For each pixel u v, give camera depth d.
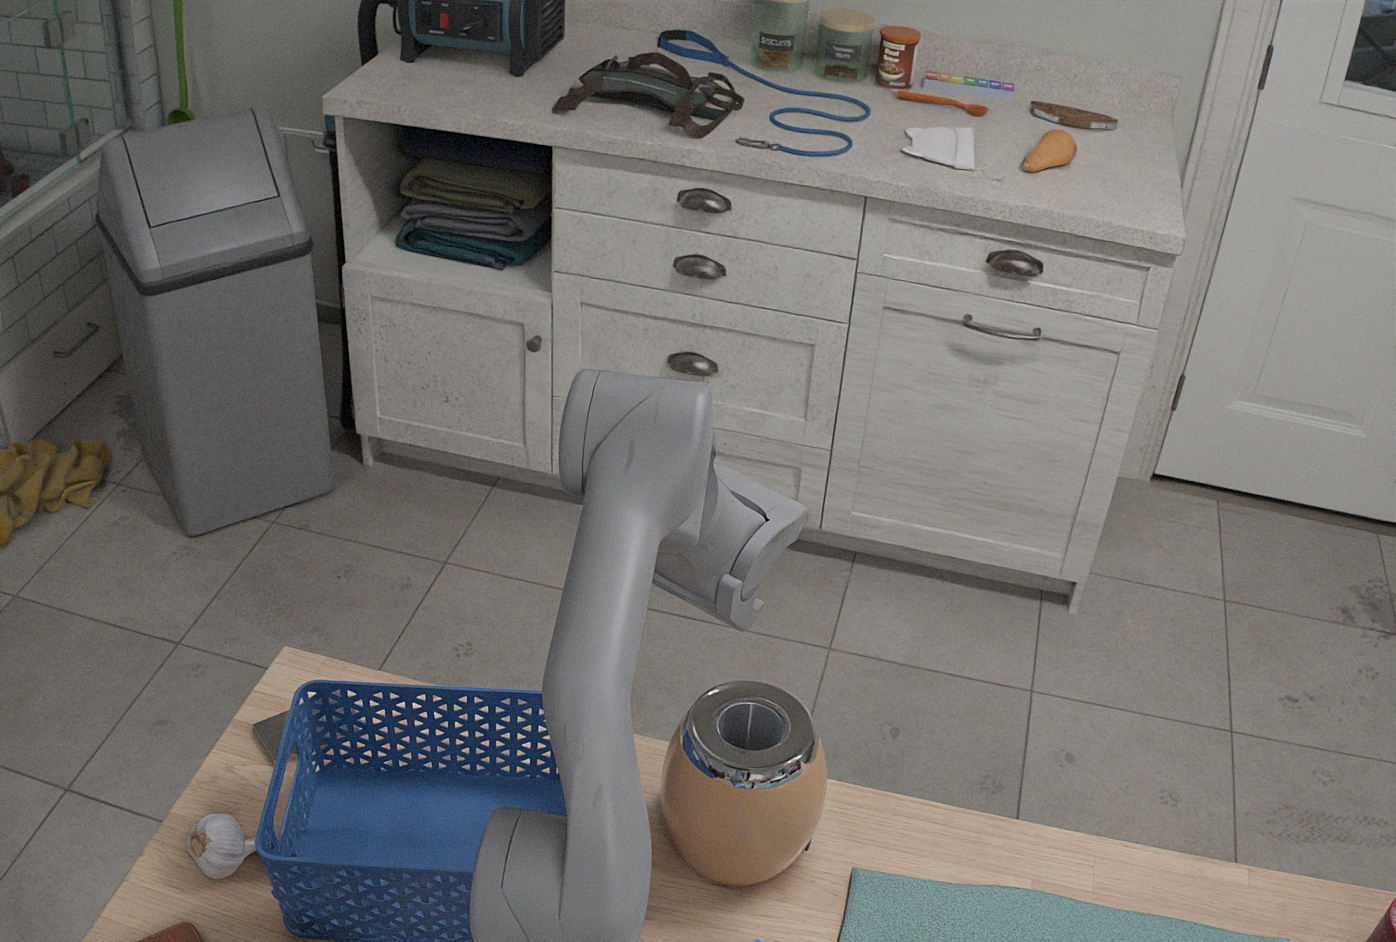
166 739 2.455
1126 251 2.371
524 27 2.645
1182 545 3.073
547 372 2.848
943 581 2.935
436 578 2.862
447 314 2.841
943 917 1.175
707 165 2.468
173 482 2.836
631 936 0.604
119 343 3.444
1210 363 3.062
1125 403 2.537
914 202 2.403
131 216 2.519
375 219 2.908
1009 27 2.765
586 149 2.512
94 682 2.555
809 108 2.645
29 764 2.377
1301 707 2.666
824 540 3.007
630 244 2.629
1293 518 3.176
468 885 1.071
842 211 2.476
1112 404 2.546
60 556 2.839
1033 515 2.741
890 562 2.977
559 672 0.616
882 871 1.219
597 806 0.597
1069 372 2.543
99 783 2.358
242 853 1.154
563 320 2.766
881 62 2.736
